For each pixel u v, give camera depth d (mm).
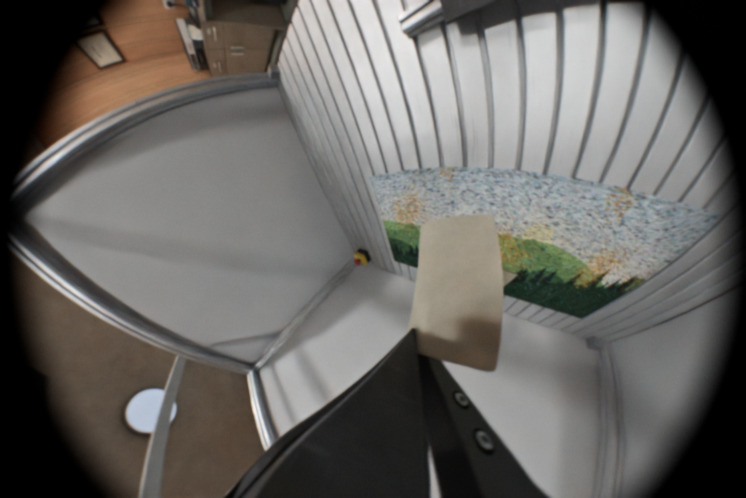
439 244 80
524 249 193
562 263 133
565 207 95
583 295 105
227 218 286
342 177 426
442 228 88
